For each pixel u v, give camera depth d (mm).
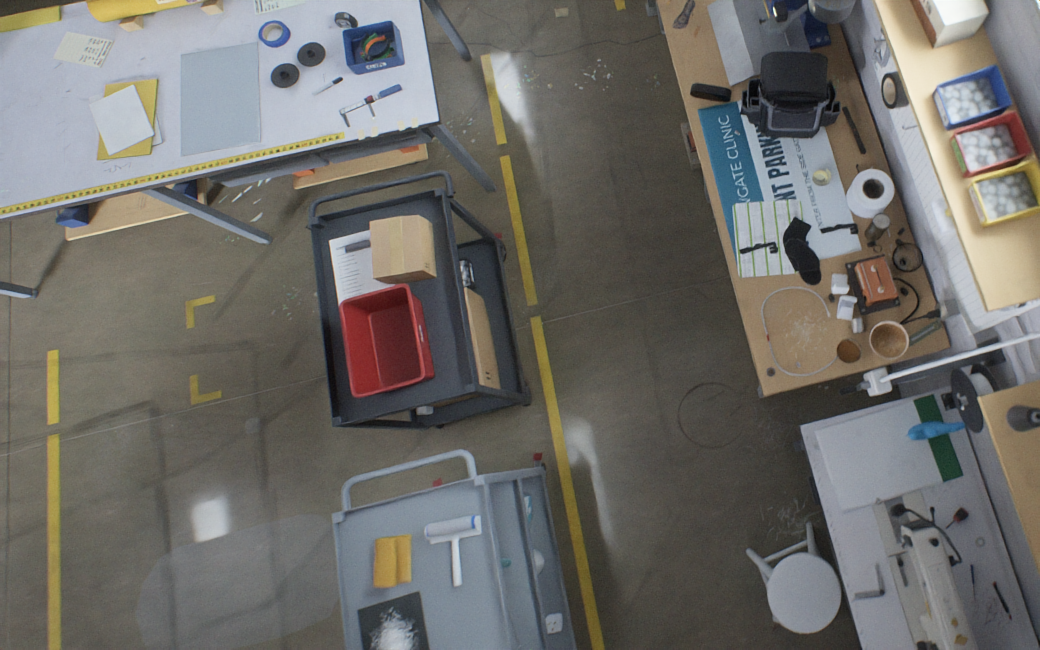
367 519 2254
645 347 3307
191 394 3238
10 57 2734
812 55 2331
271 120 2668
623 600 3016
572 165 3550
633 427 3209
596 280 3392
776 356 2400
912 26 1683
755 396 3249
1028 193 1547
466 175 3533
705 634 2983
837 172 2577
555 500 3123
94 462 3156
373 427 2603
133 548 3062
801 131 2477
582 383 3261
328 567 3045
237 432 3194
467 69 3692
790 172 2579
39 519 3091
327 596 3014
